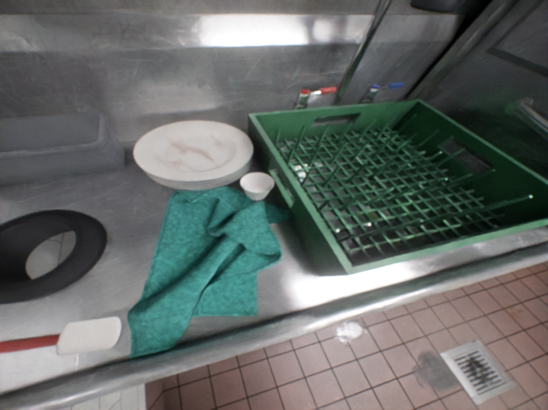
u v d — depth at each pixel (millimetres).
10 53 286
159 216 373
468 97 451
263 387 861
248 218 335
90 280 303
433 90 510
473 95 442
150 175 375
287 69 403
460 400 870
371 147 509
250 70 388
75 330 261
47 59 302
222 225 310
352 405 843
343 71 437
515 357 970
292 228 373
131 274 311
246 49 351
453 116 488
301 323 251
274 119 434
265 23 330
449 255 358
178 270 314
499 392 891
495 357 966
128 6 283
